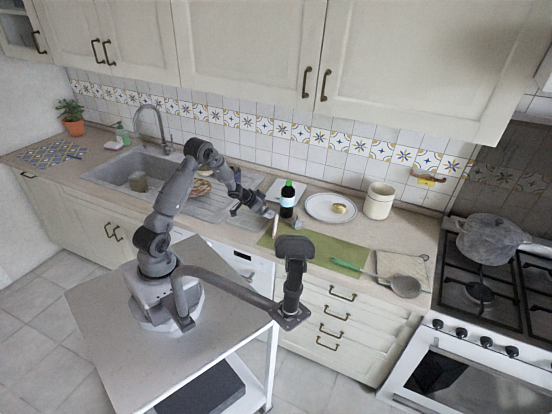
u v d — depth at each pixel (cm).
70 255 252.2
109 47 147.2
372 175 162.5
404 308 120.2
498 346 114.1
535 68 87.8
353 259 134.5
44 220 228.5
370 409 169.6
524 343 108.1
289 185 144.6
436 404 148.1
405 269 129.4
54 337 196.9
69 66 165.4
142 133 217.7
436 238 146.9
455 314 116.0
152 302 92.8
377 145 152.6
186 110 190.2
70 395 170.9
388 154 152.7
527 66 88.3
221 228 148.3
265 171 189.3
